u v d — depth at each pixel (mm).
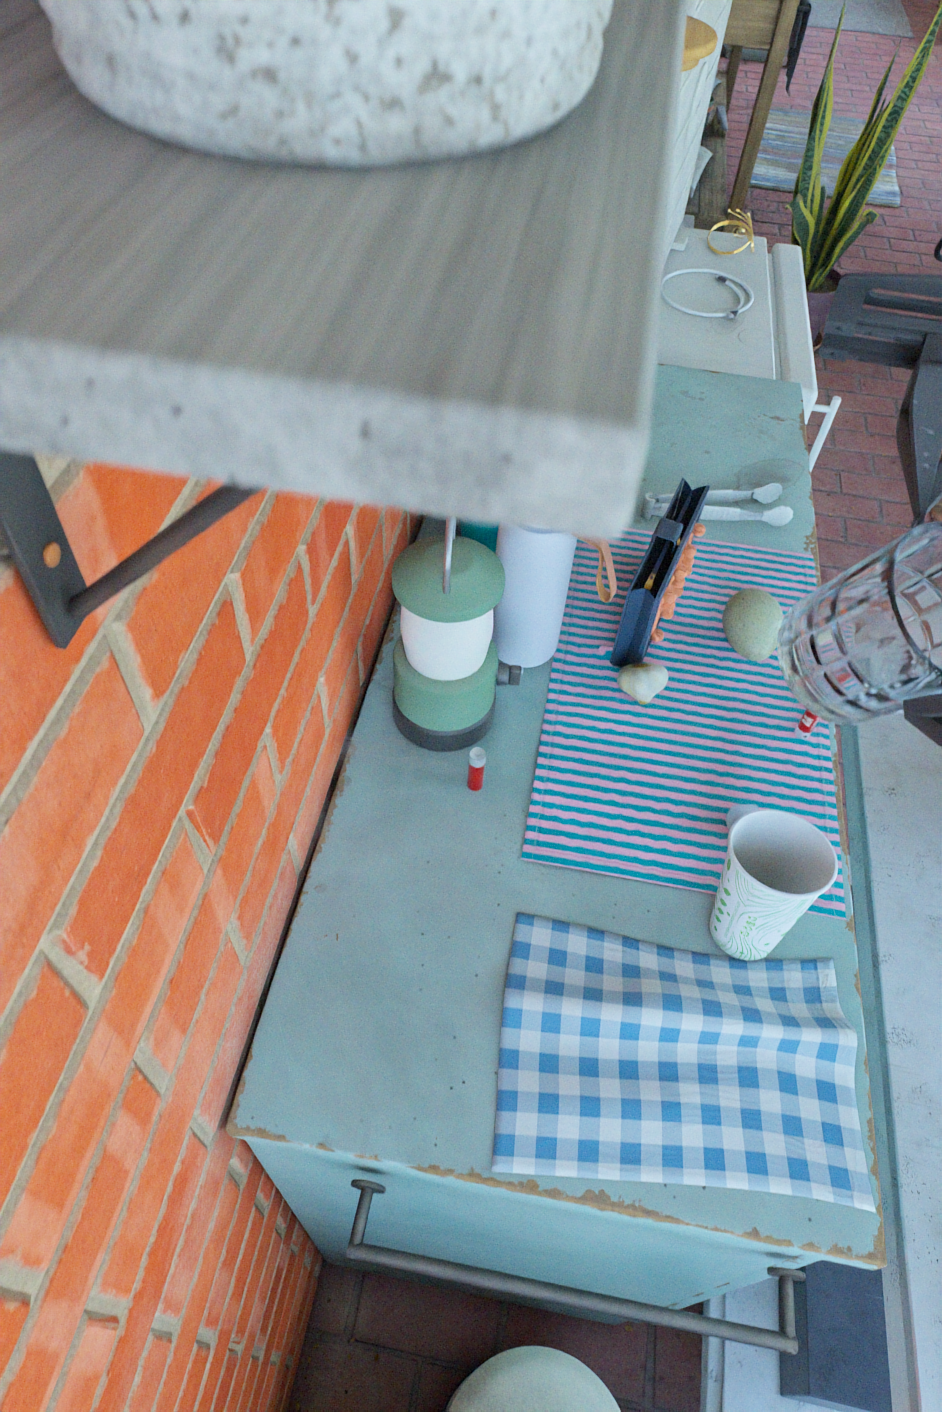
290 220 149
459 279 139
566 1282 1007
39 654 306
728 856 661
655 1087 649
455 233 149
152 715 411
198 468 134
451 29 146
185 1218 585
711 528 1045
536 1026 671
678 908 742
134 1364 532
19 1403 387
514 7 149
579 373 125
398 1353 1247
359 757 821
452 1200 734
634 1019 666
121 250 140
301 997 682
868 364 2918
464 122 159
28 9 210
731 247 1540
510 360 126
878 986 796
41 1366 403
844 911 747
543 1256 885
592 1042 668
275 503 524
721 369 1297
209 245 142
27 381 127
